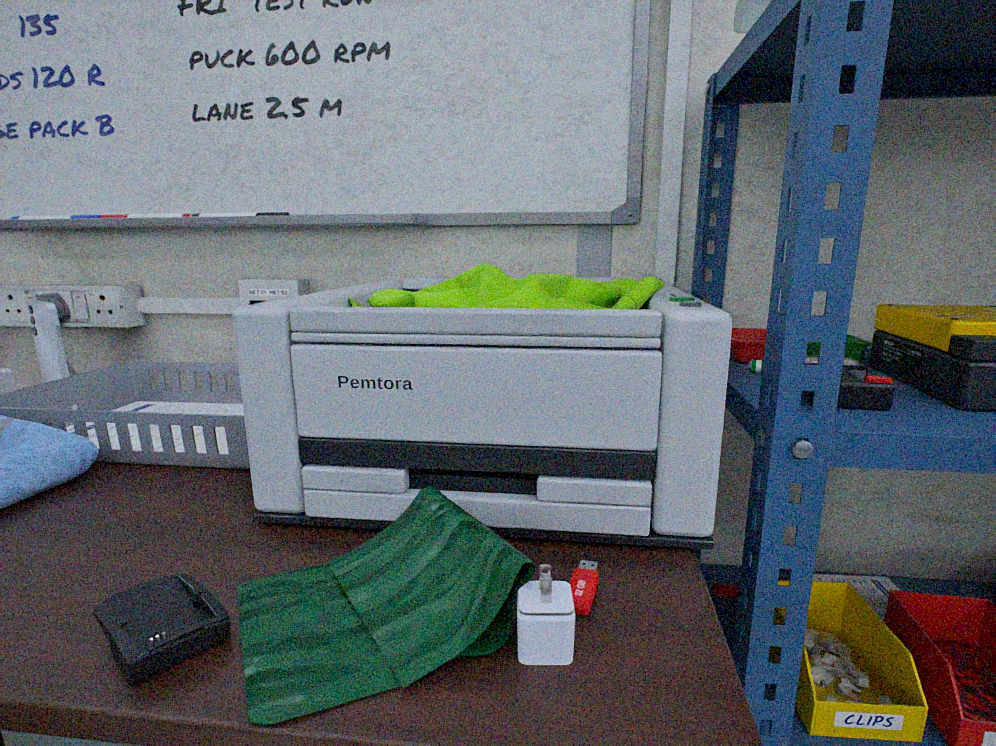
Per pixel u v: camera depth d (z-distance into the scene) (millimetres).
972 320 496
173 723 292
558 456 437
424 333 429
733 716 291
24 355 956
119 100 817
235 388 863
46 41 810
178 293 893
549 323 413
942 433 424
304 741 283
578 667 325
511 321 417
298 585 400
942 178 720
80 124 833
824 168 384
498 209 786
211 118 807
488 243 813
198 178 830
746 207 758
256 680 310
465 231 813
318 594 390
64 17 799
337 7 750
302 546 456
